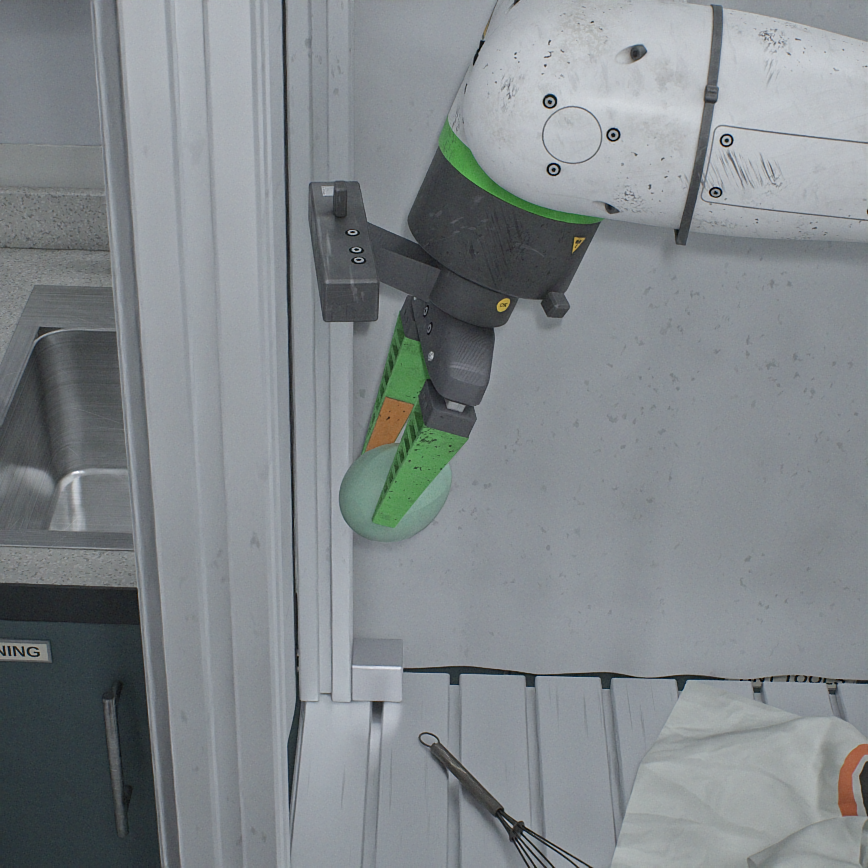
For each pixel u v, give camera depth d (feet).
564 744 4.529
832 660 4.731
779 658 4.735
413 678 4.723
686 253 4.070
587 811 4.336
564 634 4.680
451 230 3.214
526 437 4.358
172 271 1.869
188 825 2.313
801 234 2.731
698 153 2.617
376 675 4.592
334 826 4.273
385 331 4.183
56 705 5.320
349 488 3.579
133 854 5.659
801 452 4.361
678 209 2.697
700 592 4.611
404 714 4.606
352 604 4.584
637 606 4.629
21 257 6.573
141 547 2.102
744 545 4.518
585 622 4.664
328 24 3.633
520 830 4.229
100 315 6.219
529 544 4.528
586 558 4.546
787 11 3.756
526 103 2.623
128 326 1.967
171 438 1.983
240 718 2.210
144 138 1.786
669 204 2.690
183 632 2.135
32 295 6.325
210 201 1.857
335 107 3.732
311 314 4.004
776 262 4.087
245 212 1.830
